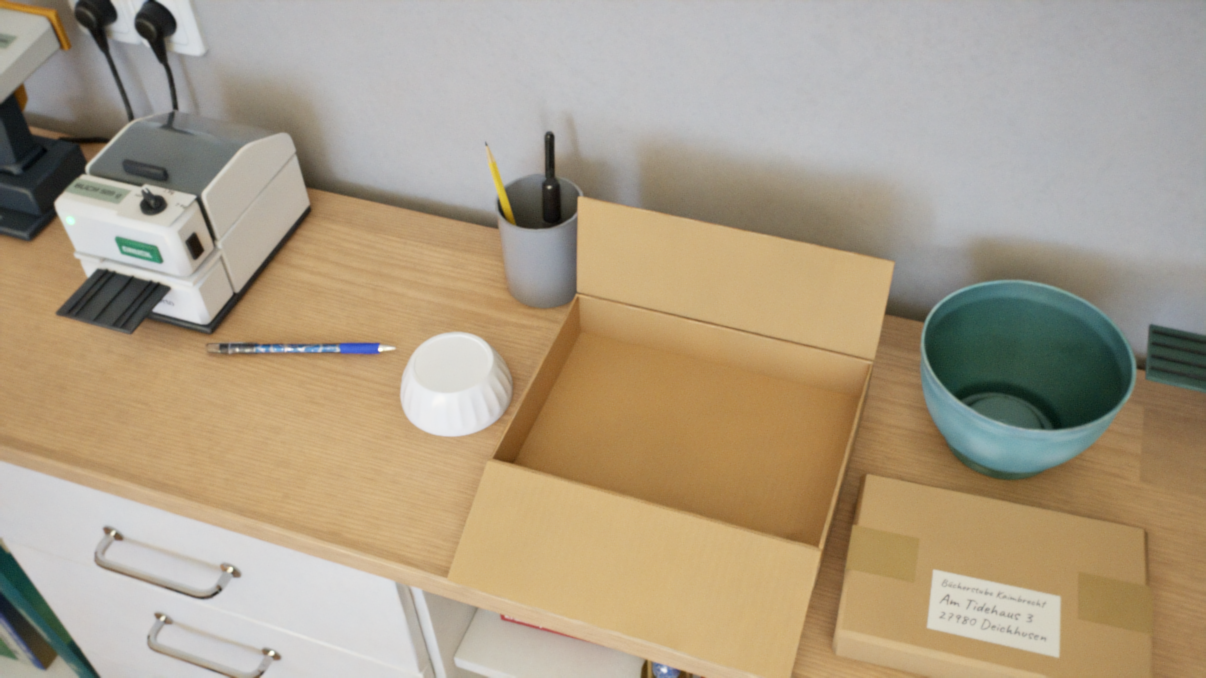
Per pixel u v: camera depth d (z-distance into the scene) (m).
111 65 1.238
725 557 0.882
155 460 1.016
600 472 0.987
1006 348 1.017
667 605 0.877
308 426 1.036
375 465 1.004
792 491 0.967
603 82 1.066
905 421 1.019
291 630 1.134
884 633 0.842
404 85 1.151
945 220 1.044
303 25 1.141
